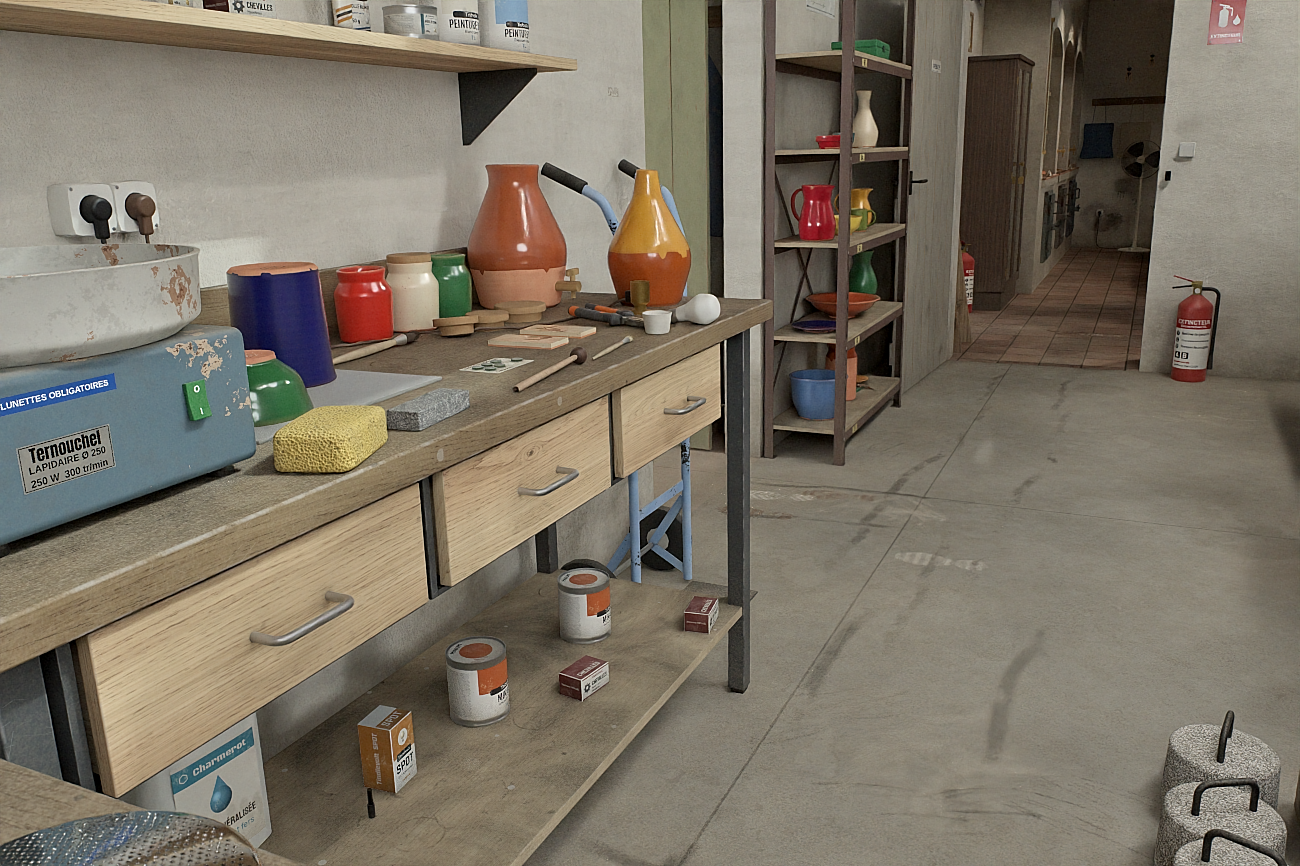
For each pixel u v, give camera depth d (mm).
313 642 1041
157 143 1551
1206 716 2242
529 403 1349
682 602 2354
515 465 1354
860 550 3212
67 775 842
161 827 482
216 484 1029
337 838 1566
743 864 1816
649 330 1810
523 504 1380
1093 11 11546
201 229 1636
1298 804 1894
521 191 2087
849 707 2315
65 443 874
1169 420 4602
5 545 857
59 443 869
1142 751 2120
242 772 1502
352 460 1057
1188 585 2901
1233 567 3014
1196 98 5175
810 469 4033
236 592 944
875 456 4180
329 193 1882
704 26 3874
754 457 4208
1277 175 5107
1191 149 5204
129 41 1486
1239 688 2353
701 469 4069
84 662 822
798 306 4488
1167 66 11369
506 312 1902
